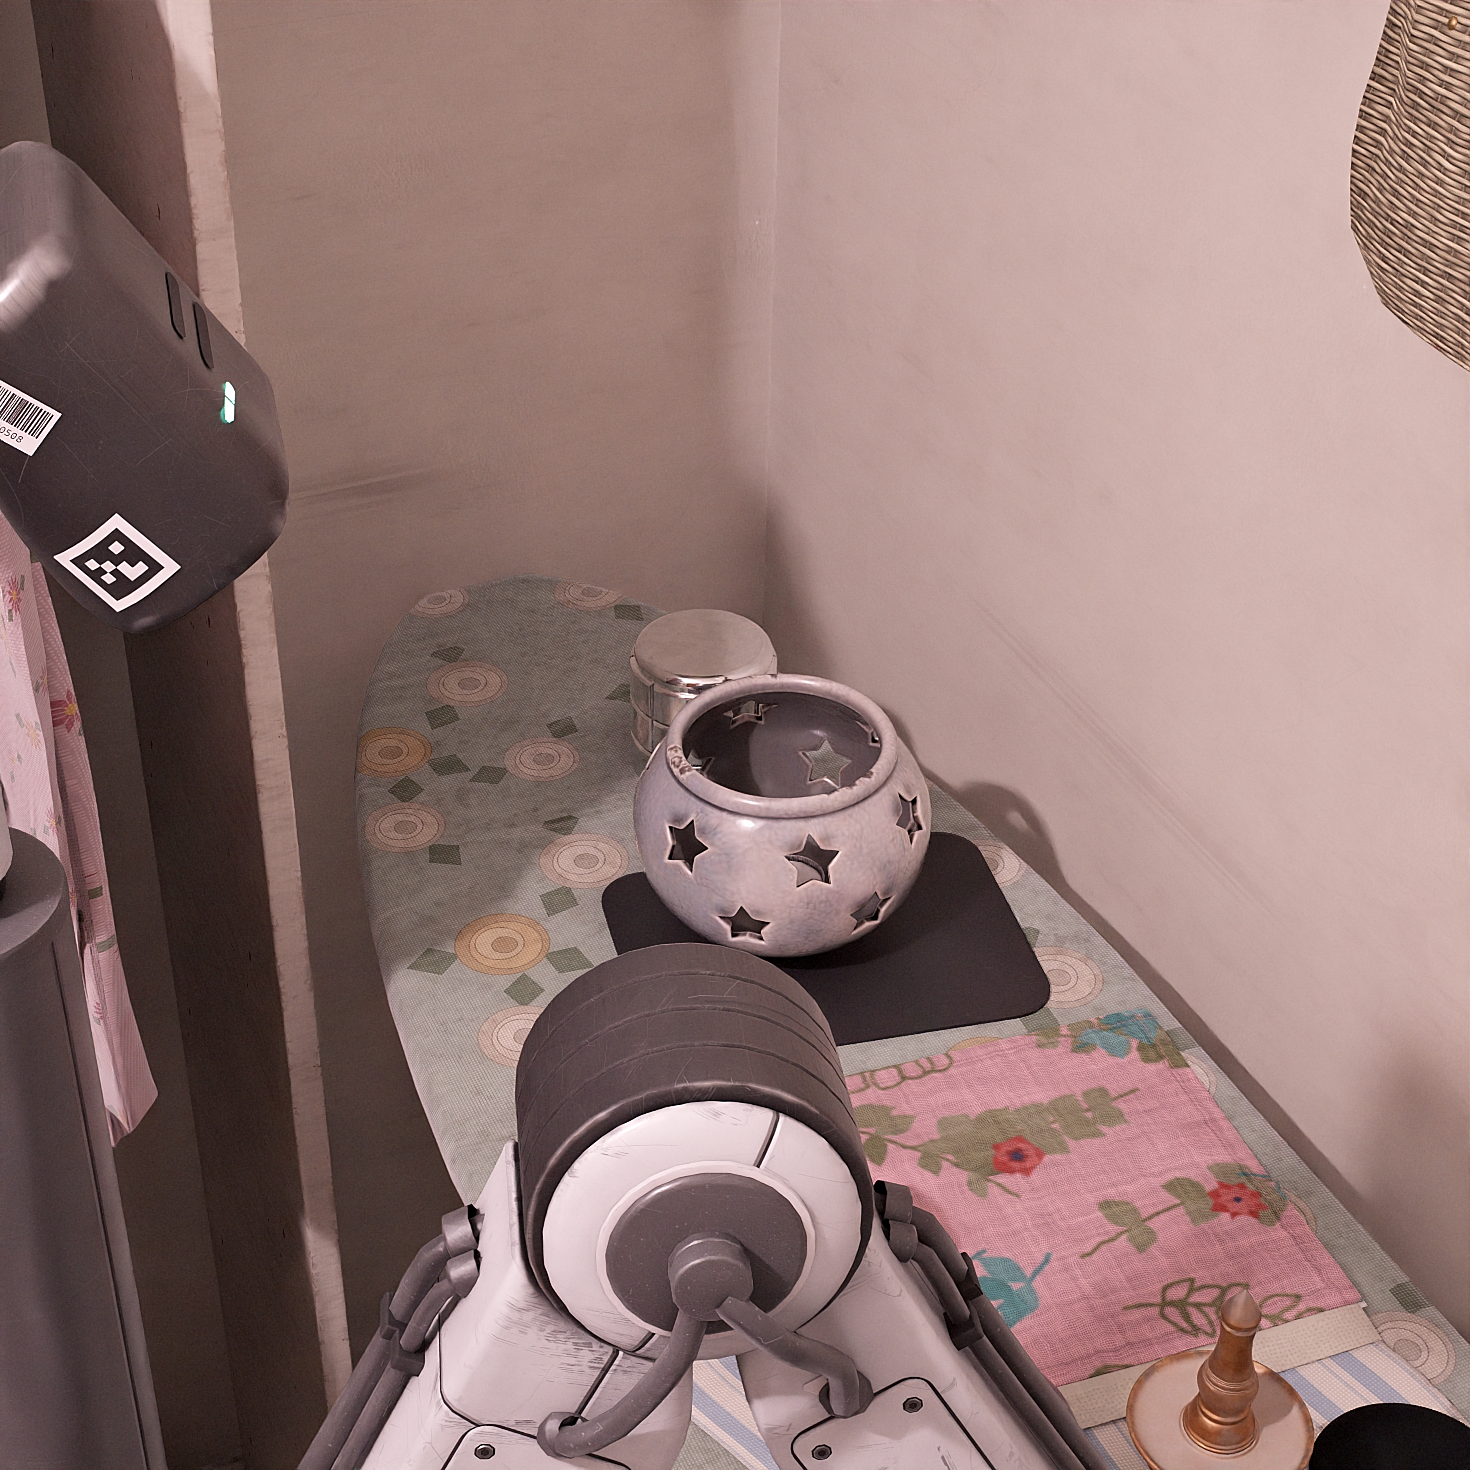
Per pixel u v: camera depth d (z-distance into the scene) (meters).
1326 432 1.112
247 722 1.213
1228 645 1.226
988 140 1.326
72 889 1.002
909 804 1.280
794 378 1.625
